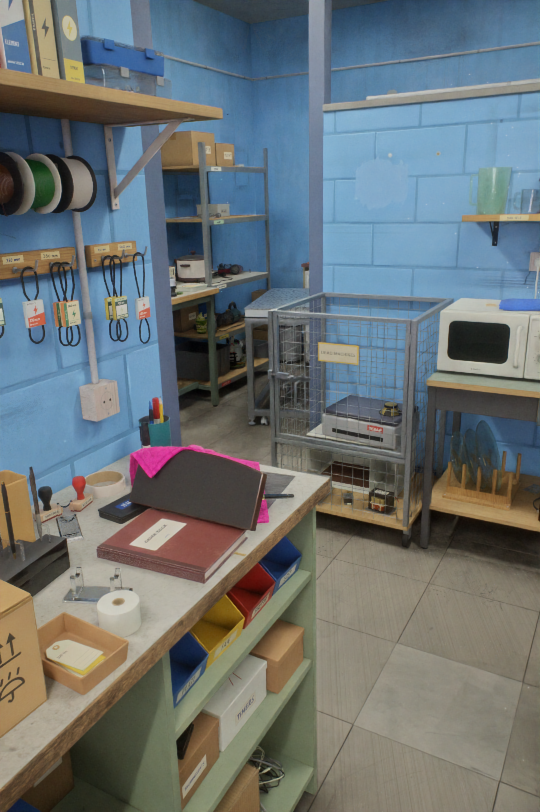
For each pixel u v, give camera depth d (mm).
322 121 3065
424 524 2794
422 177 2915
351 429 3036
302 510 1325
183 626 984
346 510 2939
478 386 2502
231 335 4974
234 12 5370
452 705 1982
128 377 1568
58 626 941
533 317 2438
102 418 1441
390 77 5310
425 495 2753
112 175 1424
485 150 2764
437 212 2925
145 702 1053
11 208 1097
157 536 1168
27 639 783
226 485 1204
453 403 2586
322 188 3156
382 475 3229
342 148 3047
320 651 2221
